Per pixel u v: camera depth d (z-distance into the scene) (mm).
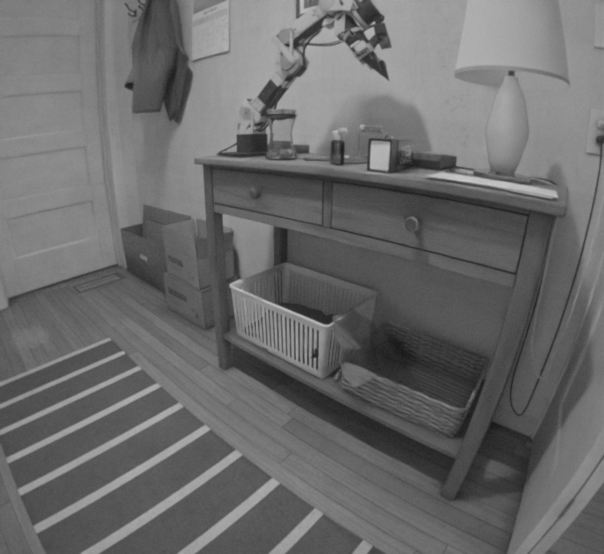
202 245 1519
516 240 578
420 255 721
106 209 2259
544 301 889
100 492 827
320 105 1202
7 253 1824
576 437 574
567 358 861
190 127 1724
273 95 970
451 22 826
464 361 1112
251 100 1027
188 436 1053
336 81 1130
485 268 634
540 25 512
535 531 545
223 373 1365
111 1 1726
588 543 609
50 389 1200
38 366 1329
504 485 839
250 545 727
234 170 1024
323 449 1021
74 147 1978
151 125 1968
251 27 1286
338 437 1065
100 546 680
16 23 1460
